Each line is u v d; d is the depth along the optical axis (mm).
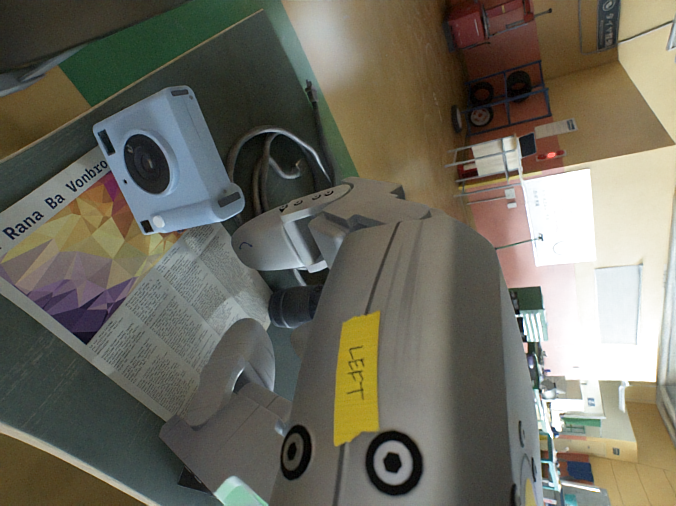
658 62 7216
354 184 138
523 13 7253
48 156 365
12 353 323
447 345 61
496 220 6539
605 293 6886
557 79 7740
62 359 355
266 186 647
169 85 500
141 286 432
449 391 57
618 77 6829
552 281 7069
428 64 5471
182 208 397
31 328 336
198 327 492
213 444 98
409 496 52
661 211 5610
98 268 394
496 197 6250
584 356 8162
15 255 332
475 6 6864
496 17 7427
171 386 450
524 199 6133
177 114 357
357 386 62
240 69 627
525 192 6039
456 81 7396
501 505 55
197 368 484
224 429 101
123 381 401
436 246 78
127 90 446
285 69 744
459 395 58
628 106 6049
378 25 3771
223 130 576
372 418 58
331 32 2822
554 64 7671
